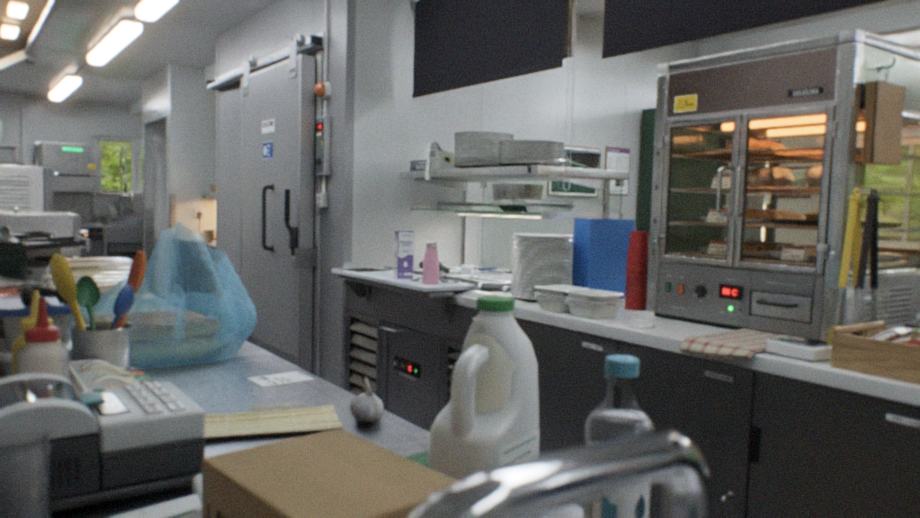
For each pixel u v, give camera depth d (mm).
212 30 5222
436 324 3057
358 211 3765
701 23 2327
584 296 2363
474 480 254
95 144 9371
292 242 3947
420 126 3942
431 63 3628
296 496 576
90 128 9292
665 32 2444
